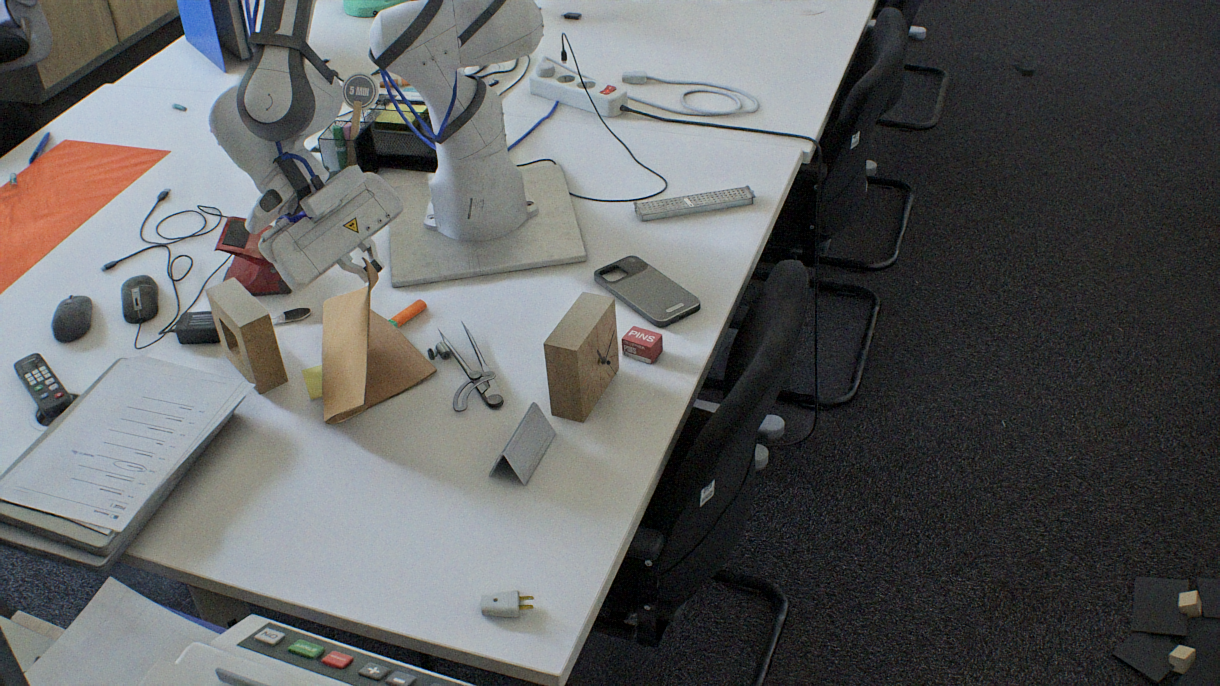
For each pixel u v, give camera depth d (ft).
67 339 5.865
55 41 14.075
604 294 5.828
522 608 4.250
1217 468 7.994
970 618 7.132
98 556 4.486
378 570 4.461
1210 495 7.791
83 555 4.493
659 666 7.013
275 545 4.589
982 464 8.212
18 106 7.911
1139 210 10.777
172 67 8.730
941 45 13.947
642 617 5.370
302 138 5.164
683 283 5.865
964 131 12.157
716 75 7.830
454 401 5.178
